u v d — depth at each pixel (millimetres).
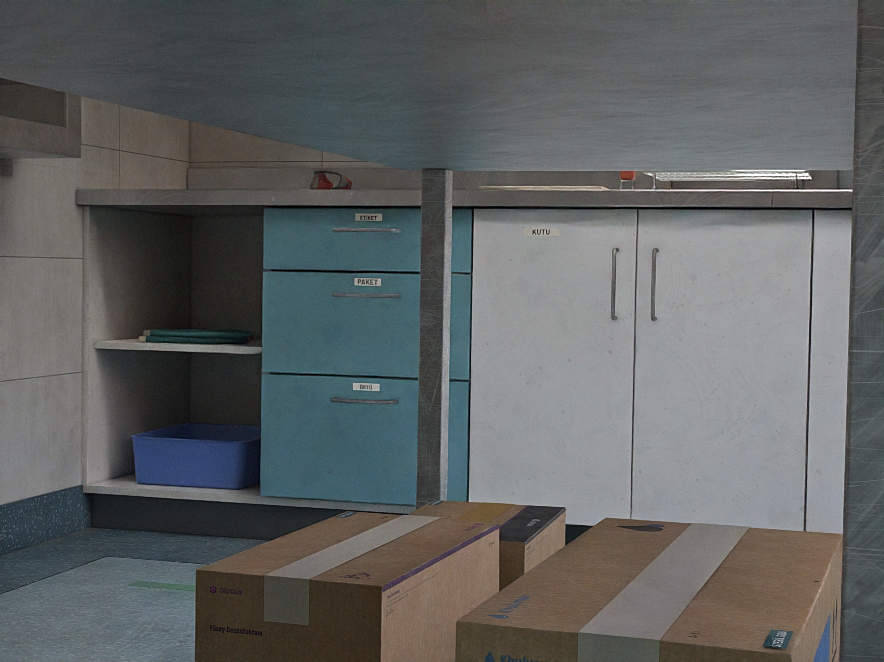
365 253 3701
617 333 3528
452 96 1362
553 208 3643
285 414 3777
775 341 3424
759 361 3436
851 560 696
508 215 3594
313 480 3761
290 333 3766
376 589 1431
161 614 3023
